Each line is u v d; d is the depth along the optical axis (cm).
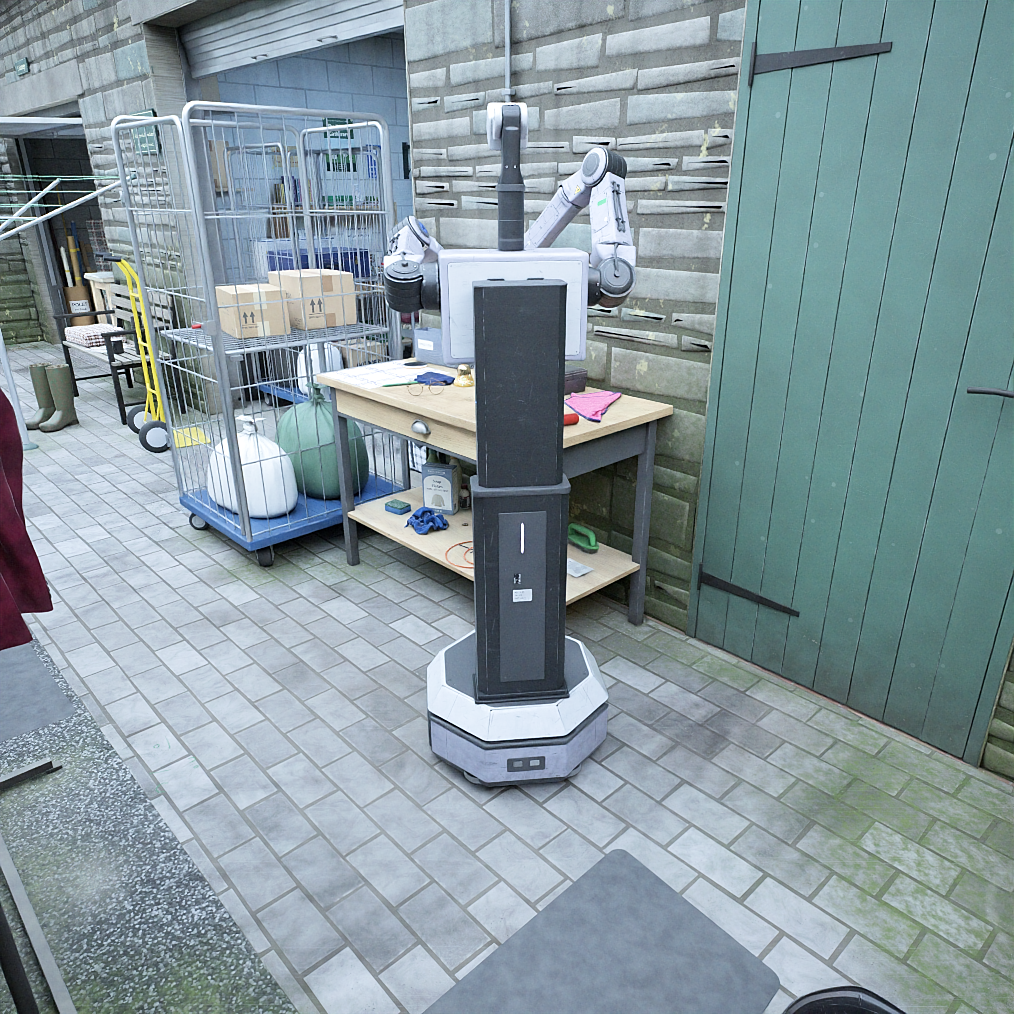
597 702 208.2
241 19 422.5
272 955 161.9
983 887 176.4
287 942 164.7
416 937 165.6
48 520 378.0
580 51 243.4
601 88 241.6
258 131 619.9
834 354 210.3
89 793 205.7
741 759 216.1
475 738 197.8
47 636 279.4
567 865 182.6
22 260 805.0
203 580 318.7
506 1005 151.3
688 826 193.8
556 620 192.9
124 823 195.8
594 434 229.0
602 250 181.9
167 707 239.9
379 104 684.0
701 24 212.9
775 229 212.9
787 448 228.0
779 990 154.1
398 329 332.0
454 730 201.4
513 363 168.3
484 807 200.0
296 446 347.2
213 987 155.4
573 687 205.4
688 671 255.8
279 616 290.9
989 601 198.1
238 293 304.9
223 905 173.4
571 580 262.1
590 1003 151.6
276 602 301.0
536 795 203.9
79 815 198.5
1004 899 173.5
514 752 197.0
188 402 574.5
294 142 642.0
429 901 173.6
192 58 480.1
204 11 431.5
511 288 162.1
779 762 214.8
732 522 249.0
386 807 200.3
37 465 455.0
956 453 194.5
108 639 276.9
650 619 287.0
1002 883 177.6
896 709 225.1
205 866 183.3
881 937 164.8
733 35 207.4
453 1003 151.8
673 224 236.5
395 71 685.7
